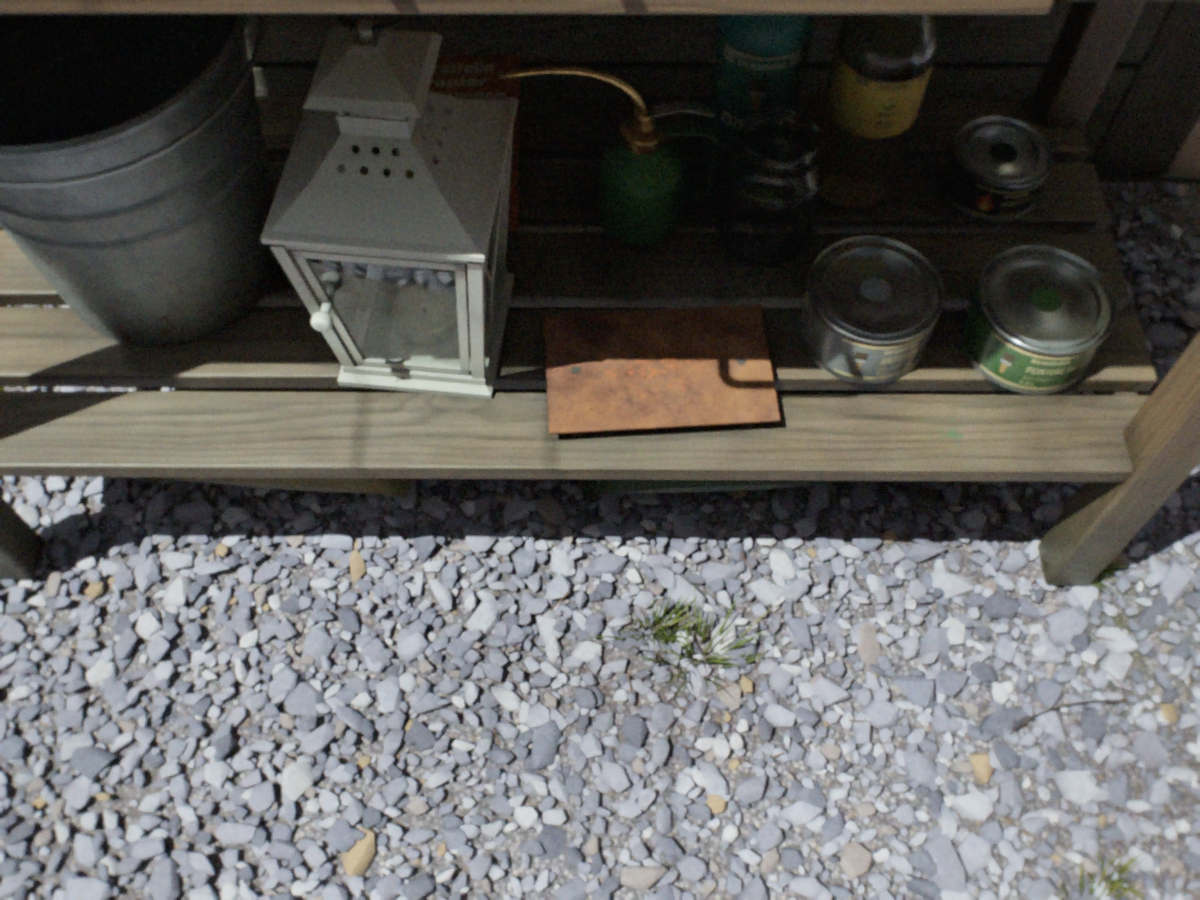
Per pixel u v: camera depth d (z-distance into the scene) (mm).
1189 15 1194
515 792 1028
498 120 850
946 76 1267
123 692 1065
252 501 1184
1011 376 956
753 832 1004
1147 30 1211
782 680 1069
